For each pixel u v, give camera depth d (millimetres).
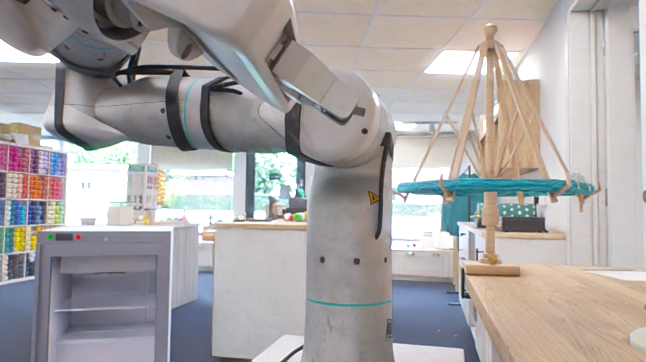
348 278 652
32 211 6715
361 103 590
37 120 7274
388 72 4450
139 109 693
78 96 707
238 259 3115
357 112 297
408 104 5798
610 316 775
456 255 6142
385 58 4037
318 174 721
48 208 6976
